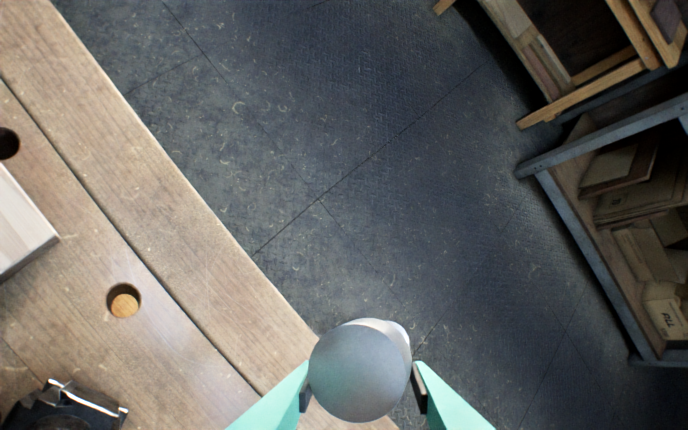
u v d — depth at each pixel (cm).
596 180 171.6
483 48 199.2
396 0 175.2
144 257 24.0
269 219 122.6
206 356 24.4
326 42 149.2
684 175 155.5
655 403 210.3
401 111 159.2
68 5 105.9
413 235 147.7
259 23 136.8
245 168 122.5
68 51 24.0
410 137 158.1
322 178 134.7
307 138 135.5
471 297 154.8
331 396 12.0
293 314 27.8
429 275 147.1
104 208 23.4
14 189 19.5
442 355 142.1
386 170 148.5
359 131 146.7
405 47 169.8
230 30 130.5
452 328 146.9
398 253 142.6
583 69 192.4
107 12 111.2
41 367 19.9
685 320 176.6
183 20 123.0
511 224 176.2
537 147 201.3
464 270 156.1
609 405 186.7
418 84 167.8
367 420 11.6
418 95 166.2
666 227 190.7
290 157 130.8
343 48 152.5
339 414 11.9
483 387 148.1
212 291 25.5
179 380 23.3
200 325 24.7
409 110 161.4
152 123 111.5
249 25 134.6
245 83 128.9
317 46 146.7
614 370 194.9
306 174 132.2
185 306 24.5
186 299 24.6
